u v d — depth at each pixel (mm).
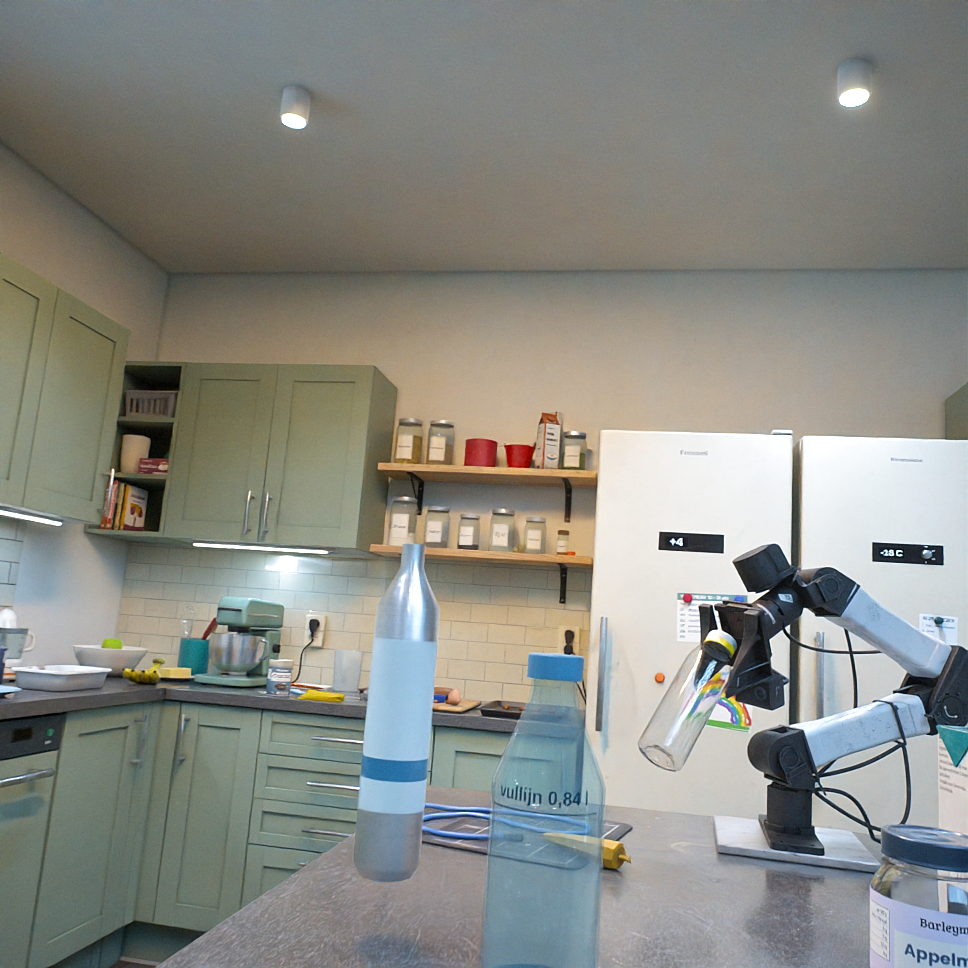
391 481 3558
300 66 2378
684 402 3398
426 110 2538
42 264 3115
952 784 728
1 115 2731
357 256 3594
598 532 2708
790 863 1128
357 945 733
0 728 2190
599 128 2564
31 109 2685
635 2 2046
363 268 3712
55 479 2759
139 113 2663
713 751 2530
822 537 2584
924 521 2541
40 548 3165
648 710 2584
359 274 3757
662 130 2551
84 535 3411
